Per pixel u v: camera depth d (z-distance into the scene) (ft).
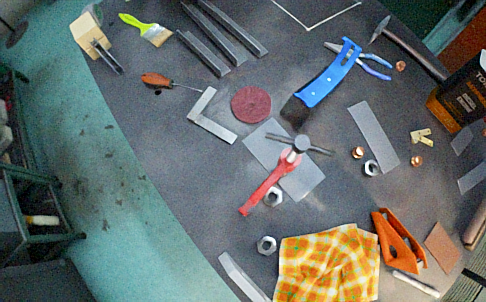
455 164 1.385
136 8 1.764
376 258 1.234
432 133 1.443
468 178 1.346
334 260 1.201
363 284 1.122
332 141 1.445
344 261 1.233
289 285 1.255
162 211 4.146
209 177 1.413
